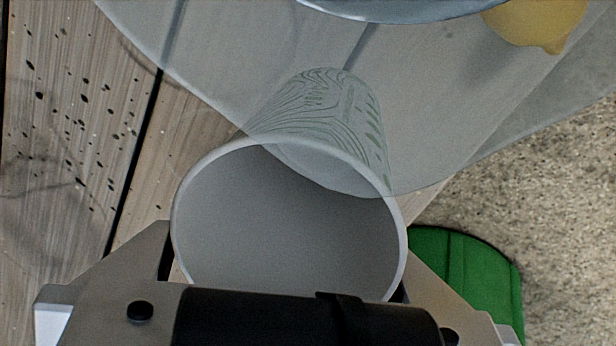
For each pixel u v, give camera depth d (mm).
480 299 1522
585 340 1892
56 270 583
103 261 206
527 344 1967
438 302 211
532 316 1860
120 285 163
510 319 1554
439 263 1568
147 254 214
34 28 384
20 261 584
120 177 469
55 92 419
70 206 507
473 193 1556
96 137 443
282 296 140
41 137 455
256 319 127
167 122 419
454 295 216
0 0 376
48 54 397
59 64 401
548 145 1406
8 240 563
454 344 159
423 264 233
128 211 497
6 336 707
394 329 130
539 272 1715
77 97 419
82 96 415
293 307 133
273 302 134
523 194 1525
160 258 213
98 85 407
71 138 449
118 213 527
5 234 556
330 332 127
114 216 509
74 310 153
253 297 136
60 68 403
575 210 1528
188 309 127
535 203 1538
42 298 180
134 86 402
